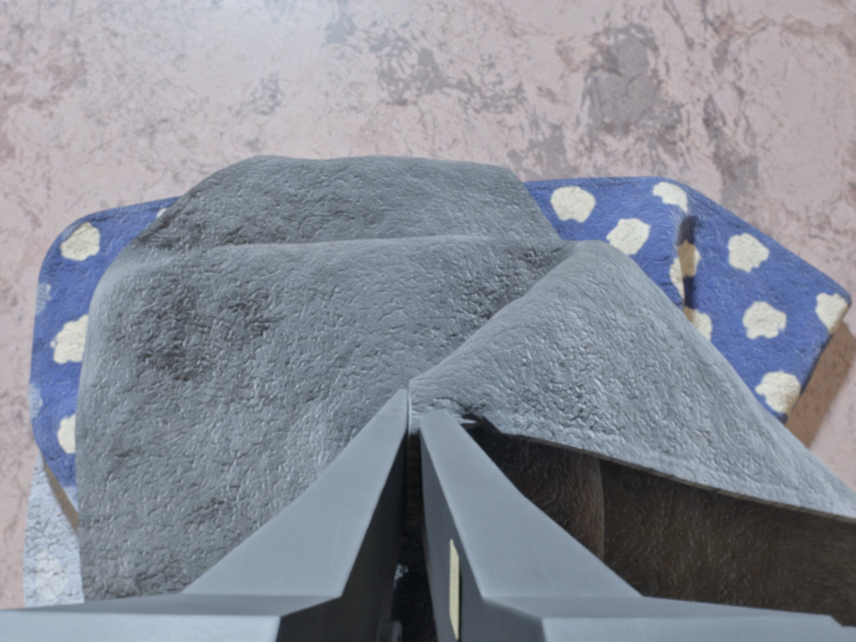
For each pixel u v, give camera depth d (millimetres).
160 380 185
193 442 180
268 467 170
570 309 141
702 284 220
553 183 227
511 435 118
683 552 174
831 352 218
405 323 168
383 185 202
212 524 173
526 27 244
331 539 80
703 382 156
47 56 234
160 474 180
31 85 231
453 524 85
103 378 189
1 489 198
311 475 162
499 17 244
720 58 244
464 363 122
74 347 206
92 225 215
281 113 231
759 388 207
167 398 184
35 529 194
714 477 140
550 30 244
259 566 75
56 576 191
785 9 250
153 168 225
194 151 227
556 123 235
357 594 79
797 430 212
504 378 122
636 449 133
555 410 125
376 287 171
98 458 185
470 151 231
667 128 236
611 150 233
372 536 86
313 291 174
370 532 85
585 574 74
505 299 182
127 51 235
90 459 185
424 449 106
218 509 174
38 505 196
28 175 223
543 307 140
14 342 209
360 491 90
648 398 142
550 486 149
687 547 175
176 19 239
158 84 232
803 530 176
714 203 227
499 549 78
